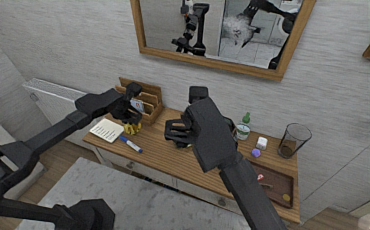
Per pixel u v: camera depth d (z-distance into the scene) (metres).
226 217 0.685
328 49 0.561
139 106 0.877
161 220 0.678
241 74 0.726
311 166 0.908
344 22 0.506
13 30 1.103
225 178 0.276
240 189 0.265
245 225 0.666
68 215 0.534
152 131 0.893
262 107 0.790
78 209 0.629
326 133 0.755
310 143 0.818
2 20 1.079
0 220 1.343
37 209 0.455
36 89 1.227
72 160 1.704
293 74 0.650
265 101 0.765
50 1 0.849
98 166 0.838
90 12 0.805
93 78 1.114
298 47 0.588
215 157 0.275
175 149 0.817
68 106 1.198
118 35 0.829
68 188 0.764
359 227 1.311
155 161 0.773
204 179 0.715
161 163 0.766
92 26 0.852
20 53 1.242
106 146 0.828
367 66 0.552
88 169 0.827
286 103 0.734
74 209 0.629
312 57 0.592
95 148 0.905
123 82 0.981
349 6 0.481
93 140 0.853
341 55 0.559
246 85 0.749
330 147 0.792
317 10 0.511
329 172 0.889
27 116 1.566
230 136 0.290
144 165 0.781
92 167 0.834
